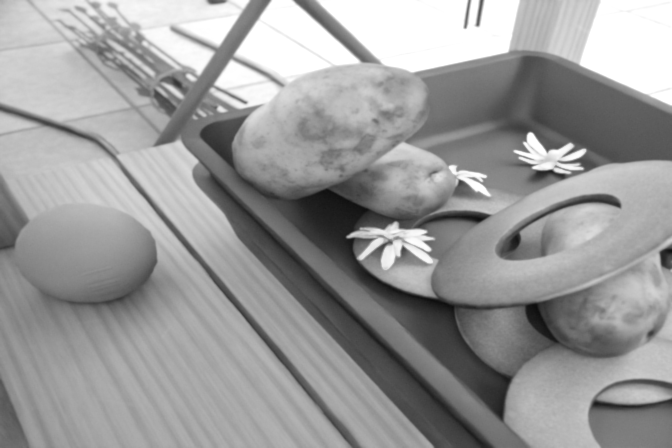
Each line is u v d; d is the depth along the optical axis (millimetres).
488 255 294
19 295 358
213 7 1485
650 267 252
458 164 415
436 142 434
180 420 299
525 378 269
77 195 432
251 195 294
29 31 1346
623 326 243
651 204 254
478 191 382
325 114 279
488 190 384
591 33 1429
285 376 320
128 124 1060
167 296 361
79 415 299
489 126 451
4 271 373
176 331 341
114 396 308
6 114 1075
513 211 325
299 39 1353
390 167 322
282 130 286
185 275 375
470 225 366
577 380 268
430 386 215
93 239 312
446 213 366
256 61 1263
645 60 1323
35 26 1367
